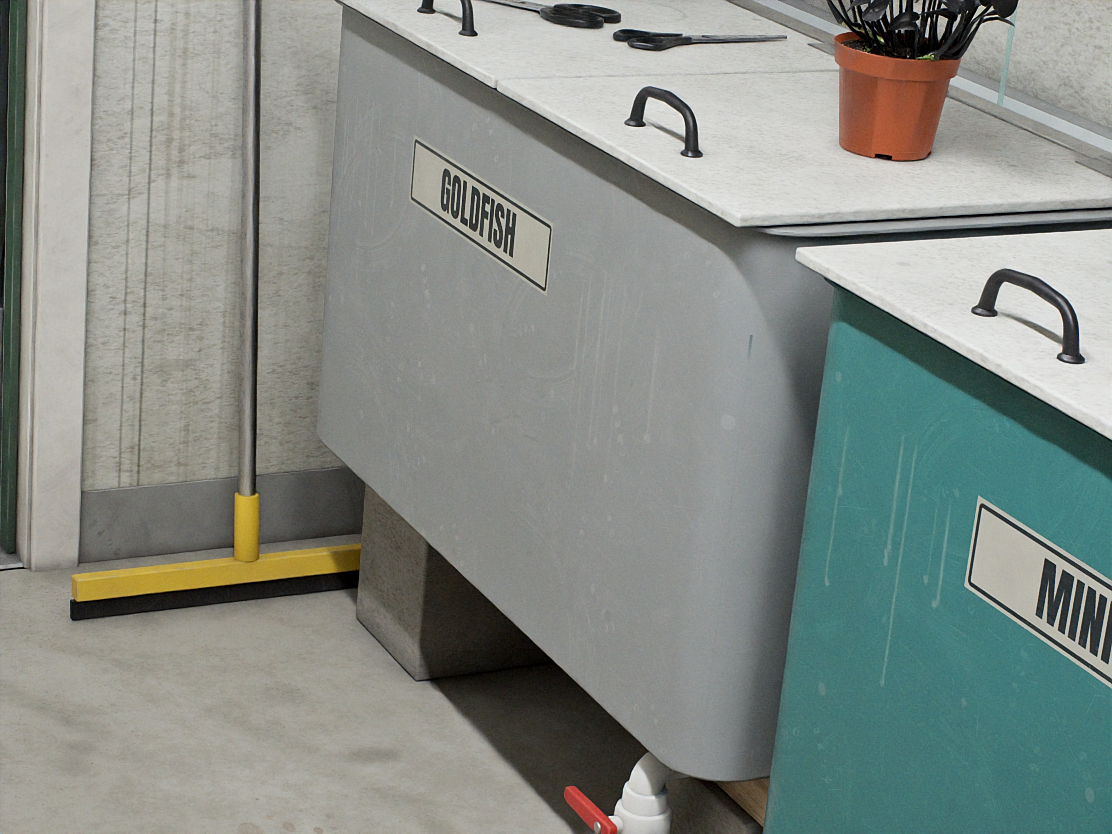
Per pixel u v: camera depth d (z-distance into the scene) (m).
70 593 3.351
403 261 2.933
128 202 3.297
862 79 2.452
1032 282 1.983
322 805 2.896
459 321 2.814
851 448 2.157
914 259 2.171
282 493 3.539
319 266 3.448
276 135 3.356
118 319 3.347
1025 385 1.913
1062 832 1.946
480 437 2.790
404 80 2.891
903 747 2.124
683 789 2.623
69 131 3.216
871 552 2.143
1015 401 1.955
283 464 3.527
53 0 3.150
